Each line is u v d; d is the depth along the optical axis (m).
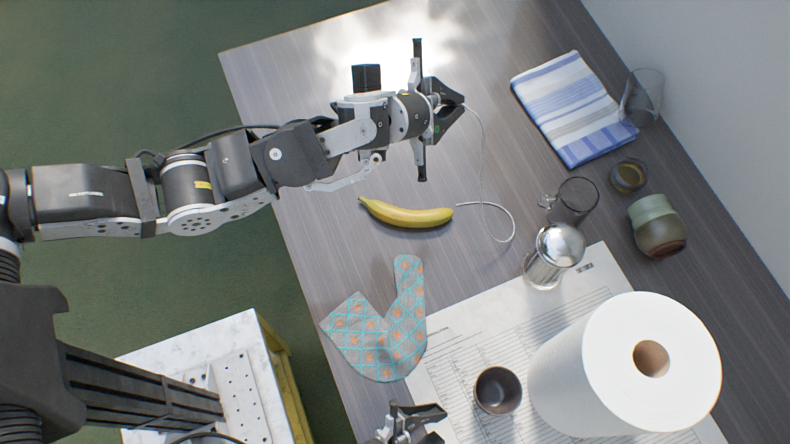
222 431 1.046
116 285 1.695
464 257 0.991
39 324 0.499
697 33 0.951
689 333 0.662
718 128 0.982
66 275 1.706
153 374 0.801
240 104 1.110
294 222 1.013
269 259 1.734
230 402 1.110
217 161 0.596
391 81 1.136
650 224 0.942
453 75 1.144
